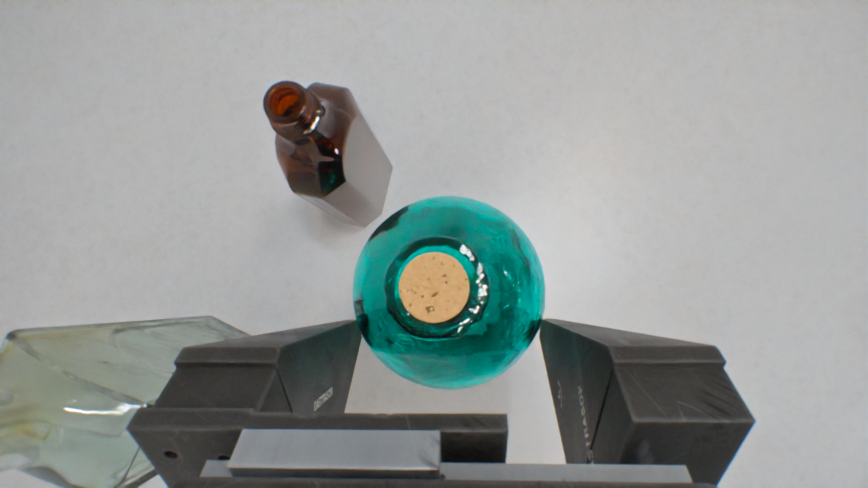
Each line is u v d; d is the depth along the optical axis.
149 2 0.382
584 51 0.351
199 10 0.378
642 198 0.338
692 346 0.109
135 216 0.368
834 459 0.314
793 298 0.325
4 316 0.370
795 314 0.324
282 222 0.358
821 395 0.318
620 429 0.104
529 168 0.347
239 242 0.359
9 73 0.387
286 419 0.096
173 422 0.096
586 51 0.351
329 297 0.350
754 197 0.332
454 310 0.121
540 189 0.345
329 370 0.157
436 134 0.354
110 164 0.373
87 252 0.369
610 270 0.336
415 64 0.360
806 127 0.334
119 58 0.380
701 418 0.096
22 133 0.382
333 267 0.352
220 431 0.095
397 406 0.340
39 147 0.379
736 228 0.332
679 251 0.333
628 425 0.099
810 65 0.337
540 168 0.346
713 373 0.105
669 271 0.333
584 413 0.131
